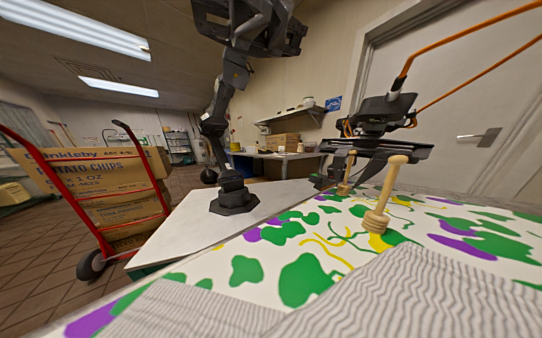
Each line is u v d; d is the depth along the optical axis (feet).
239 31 0.432
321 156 4.347
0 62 6.112
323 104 4.118
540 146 1.857
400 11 2.481
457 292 0.246
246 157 6.928
